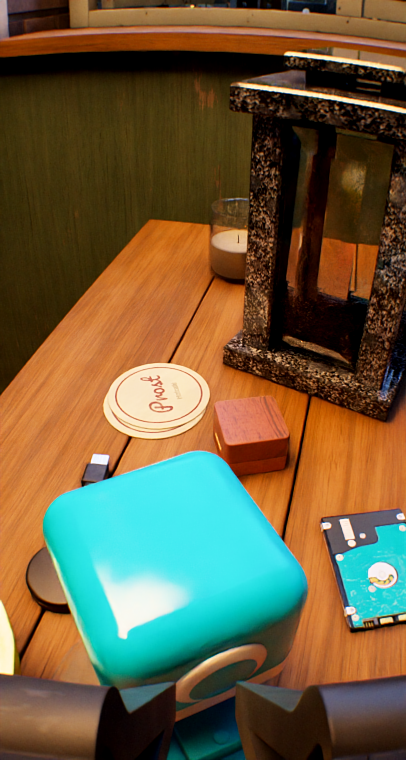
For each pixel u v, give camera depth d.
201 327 0.656
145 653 0.190
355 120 0.390
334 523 0.427
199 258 0.799
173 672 0.197
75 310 0.685
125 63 0.817
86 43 0.778
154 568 0.215
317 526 0.434
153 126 0.874
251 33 0.733
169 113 0.854
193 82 0.814
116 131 0.893
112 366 0.596
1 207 1.038
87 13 1.013
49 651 0.344
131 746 0.082
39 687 0.071
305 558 0.410
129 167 0.929
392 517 0.431
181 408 0.539
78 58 0.826
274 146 0.451
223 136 0.858
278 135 0.443
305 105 0.403
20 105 0.898
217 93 0.817
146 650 0.190
